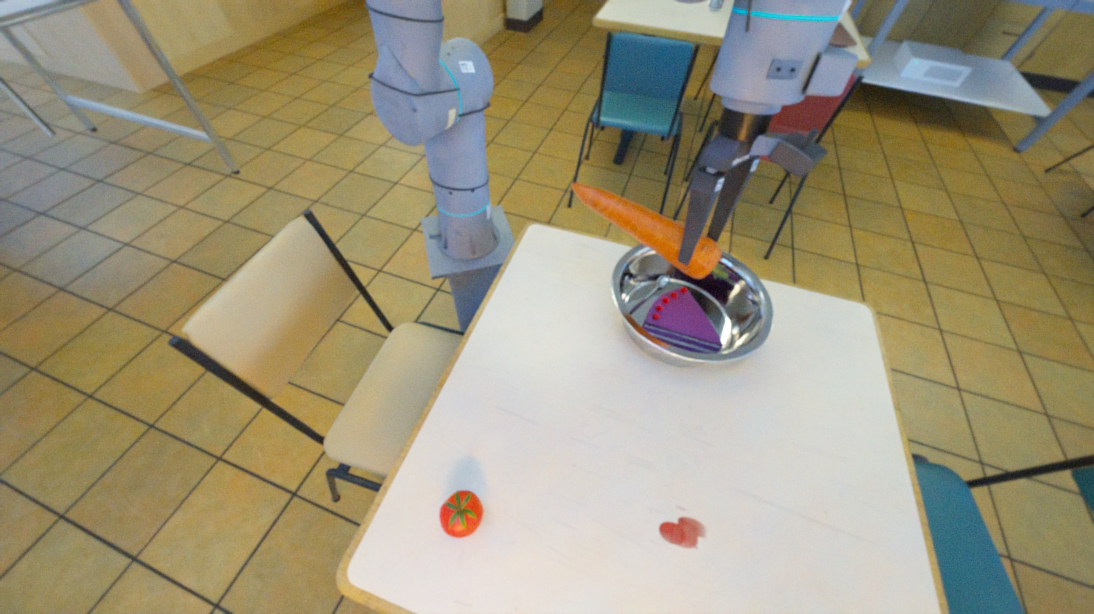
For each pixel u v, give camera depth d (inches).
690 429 24.19
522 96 114.41
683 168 94.22
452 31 119.65
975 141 107.22
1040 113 98.43
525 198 85.24
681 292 28.01
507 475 22.23
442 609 18.46
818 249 78.23
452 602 18.63
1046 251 80.17
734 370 26.82
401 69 22.74
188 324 24.46
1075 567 45.75
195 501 47.36
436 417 24.17
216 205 80.85
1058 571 45.47
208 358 25.66
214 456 50.69
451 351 40.84
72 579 42.24
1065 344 65.75
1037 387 60.51
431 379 38.90
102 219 77.31
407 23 21.01
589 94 116.65
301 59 125.90
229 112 104.13
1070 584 44.69
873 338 28.82
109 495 47.40
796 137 16.56
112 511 46.37
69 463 49.47
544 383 25.80
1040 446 54.71
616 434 23.86
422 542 20.10
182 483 48.53
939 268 76.03
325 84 115.57
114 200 80.94
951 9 122.70
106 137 95.28
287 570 43.46
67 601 41.07
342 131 99.80
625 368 26.66
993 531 47.92
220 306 25.90
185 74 117.25
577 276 31.67
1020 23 119.63
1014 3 117.10
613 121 71.81
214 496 47.77
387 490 21.57
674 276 31.25
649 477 22.39
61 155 90.20
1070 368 62.83
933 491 33.74
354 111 106.22
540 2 149.54
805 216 84.63
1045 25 118.08
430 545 20.03
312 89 113.41
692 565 19.84
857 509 21.66
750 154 17.66
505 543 20.19
